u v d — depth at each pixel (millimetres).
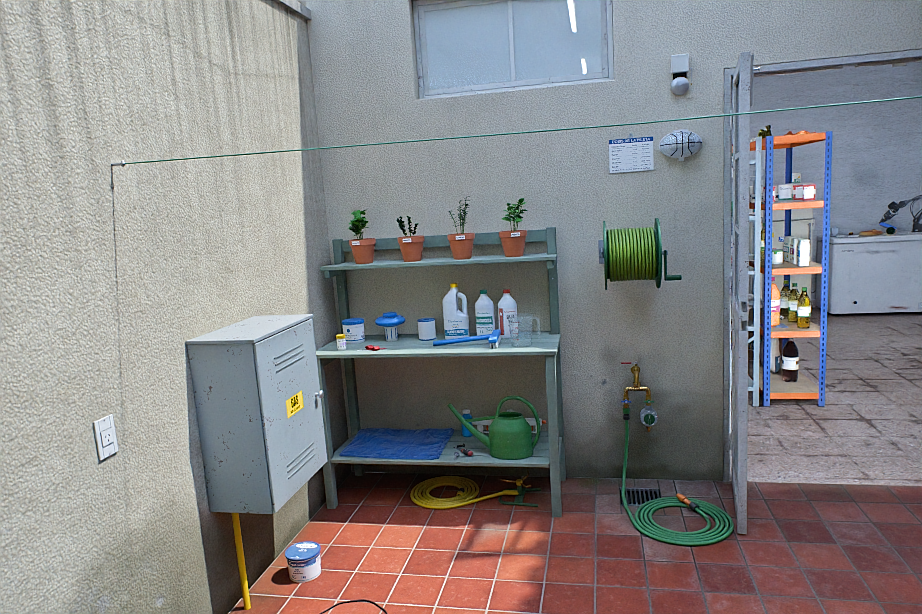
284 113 3125
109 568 1944
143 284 2124
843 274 7038
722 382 3307
